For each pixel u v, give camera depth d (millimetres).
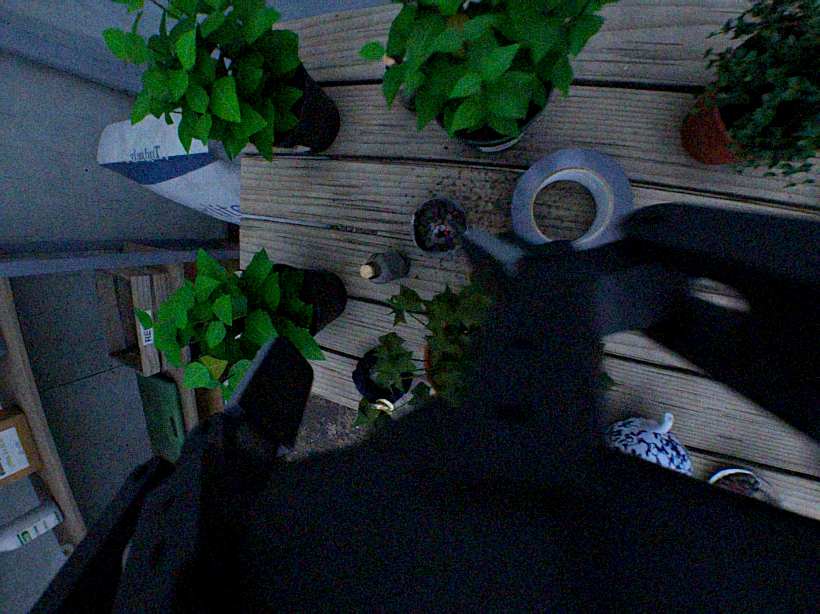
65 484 694
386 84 200
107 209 996
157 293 915
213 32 231
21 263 554
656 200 300
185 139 295
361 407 285
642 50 273
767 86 173
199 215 1357
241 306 271
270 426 77
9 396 697
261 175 467
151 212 1148
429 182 380
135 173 768
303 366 107
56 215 859
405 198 395
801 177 249
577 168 280
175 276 931
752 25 169
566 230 339
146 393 1124
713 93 206
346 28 369
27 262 563
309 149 390
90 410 1060
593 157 273
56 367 934
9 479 643
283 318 326
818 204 248
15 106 702
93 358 1046
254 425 74
